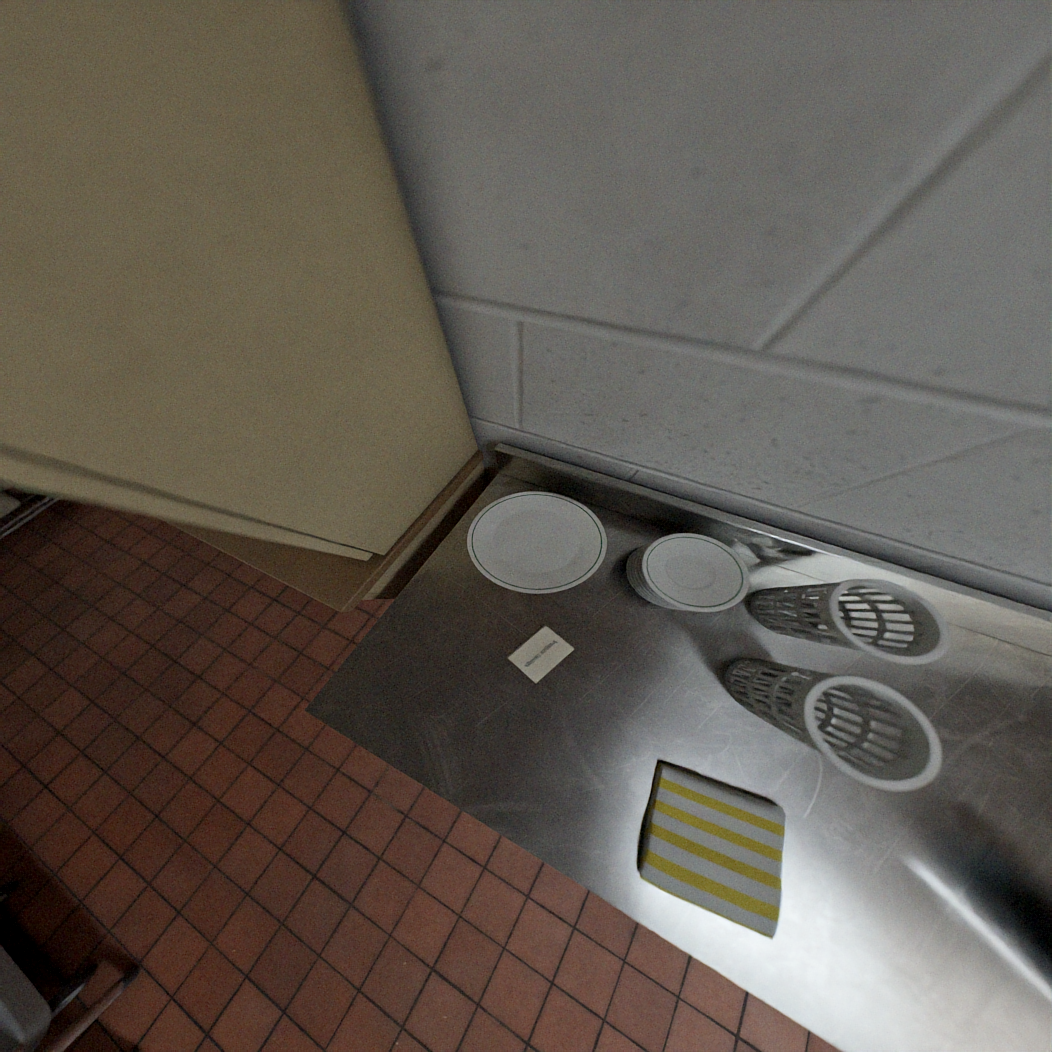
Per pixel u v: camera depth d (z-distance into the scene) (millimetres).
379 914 883
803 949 294
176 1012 822
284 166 147
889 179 126
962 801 335
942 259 140
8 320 110
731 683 385
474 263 232
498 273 232
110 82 102
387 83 159
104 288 123
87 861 972
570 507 478
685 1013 775
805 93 116
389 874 919
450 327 305
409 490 420
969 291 146
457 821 965
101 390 137
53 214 106
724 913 302
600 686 403
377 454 321
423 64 148
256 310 168
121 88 104
